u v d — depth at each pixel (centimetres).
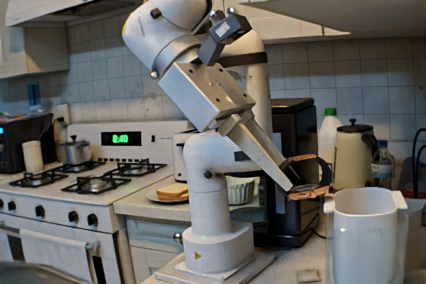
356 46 163.5
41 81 245.3
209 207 86.2
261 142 59.5
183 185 154.3
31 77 249.0
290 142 95.0
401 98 159.1
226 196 88.2
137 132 209.2
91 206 153.2
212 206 86.2
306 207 101.9
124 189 166.0
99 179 185.8
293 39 153.3
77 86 232.2
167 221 148.3
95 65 223.7
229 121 55.5
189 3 56.4
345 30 117.8
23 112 258.0
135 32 58.8
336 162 131.6
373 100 164.5
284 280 84.9
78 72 230.1
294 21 140.9
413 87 156.1
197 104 53.4
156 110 211.2
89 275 151.4
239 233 89.1
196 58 58.1
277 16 143.7
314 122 107.5
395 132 162.7
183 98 54.1
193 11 57.2
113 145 216.4
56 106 242.6
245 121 59.9
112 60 218.0
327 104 173.5
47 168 222.0
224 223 87.9
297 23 140.6
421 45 151.4
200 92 52.9
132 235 156.9
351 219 51.1
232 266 87.2
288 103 97.5
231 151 83.3
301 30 140.5
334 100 171.9
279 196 98.5
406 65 155.8
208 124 53.3
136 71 212.4
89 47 223.5
